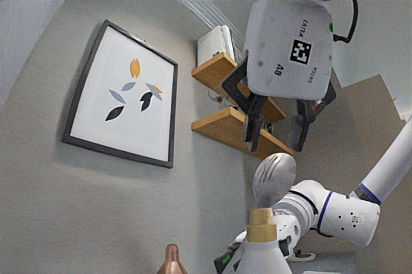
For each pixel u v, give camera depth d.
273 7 0.151
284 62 0.170
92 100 0.487
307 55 0.166
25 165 0.326
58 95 0.425
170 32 0.881
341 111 1.084
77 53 0.491
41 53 0.404
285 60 0.169
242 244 0.266
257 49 0.169
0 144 0.292
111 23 0.587
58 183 0.374
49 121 0.393
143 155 0.569
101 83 0.521
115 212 0.459
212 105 0.968
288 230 0.281
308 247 0.981
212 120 0.716
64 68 0.451
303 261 0.811
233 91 0.199
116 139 0.515
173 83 0.756
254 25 0.168
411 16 0.887
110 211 0.449
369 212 0.281
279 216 0.342
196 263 0.598
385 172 0.350
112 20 0.623
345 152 1.005
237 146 0.983
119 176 0.501
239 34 1.377
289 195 0.384
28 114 0.356
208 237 0.681
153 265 0.482
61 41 0.456
